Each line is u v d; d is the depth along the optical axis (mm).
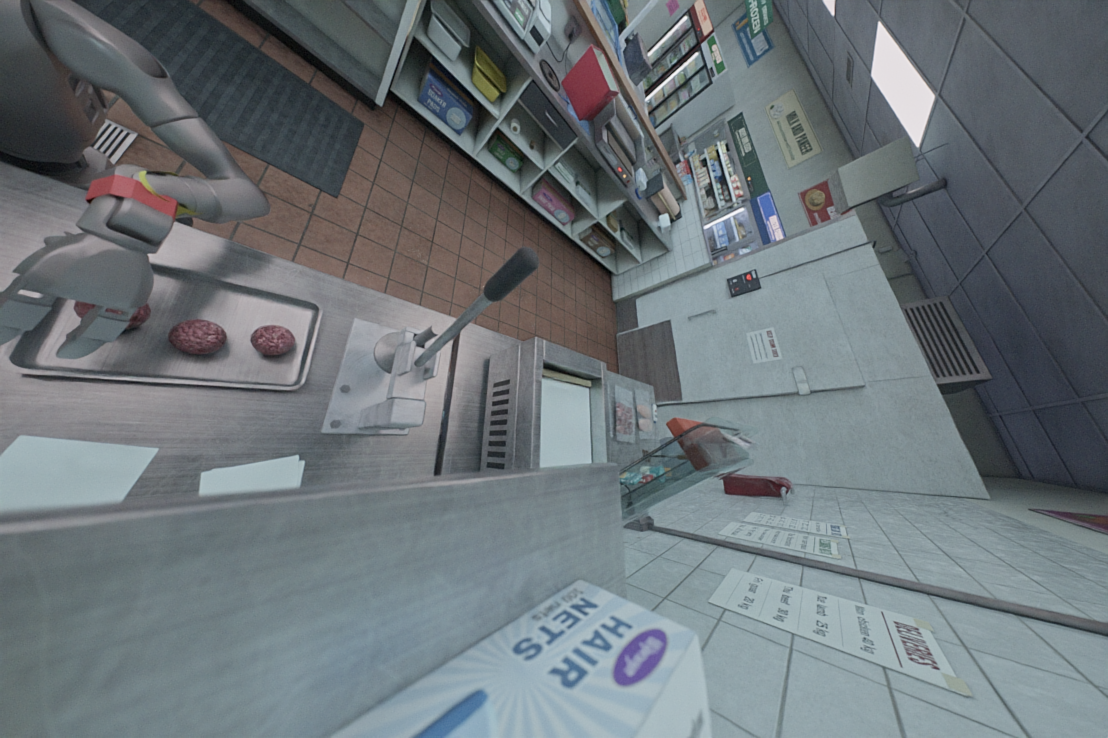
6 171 400
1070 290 1656
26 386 377
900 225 3360
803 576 638
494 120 2037
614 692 133
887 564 705
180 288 491
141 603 93
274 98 1399
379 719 123
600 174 2992
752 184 4277
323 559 127
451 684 139
